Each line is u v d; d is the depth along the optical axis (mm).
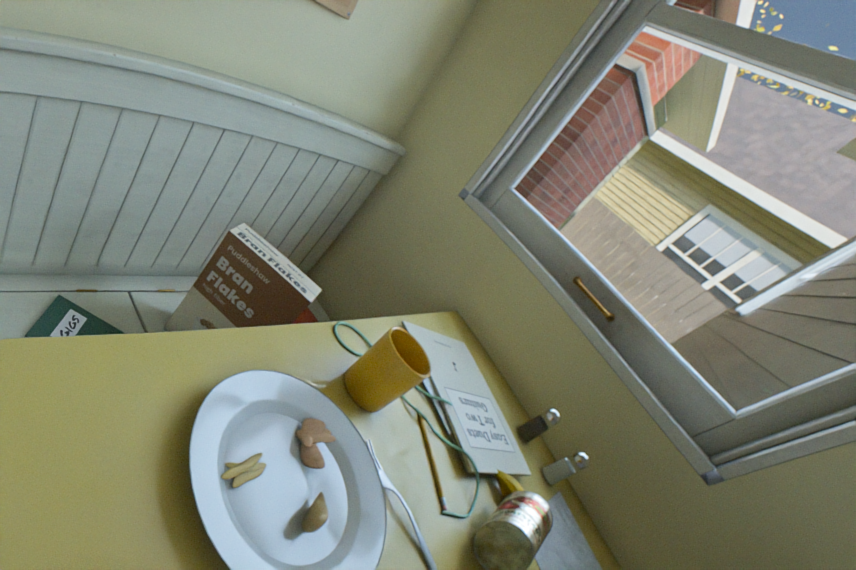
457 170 691
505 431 454
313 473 377
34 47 561
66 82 621
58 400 399
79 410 396
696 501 221
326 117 712
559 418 409
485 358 613
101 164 762
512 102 531
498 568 285
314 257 1109
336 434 405
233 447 387
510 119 543
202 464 356
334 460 391
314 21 610
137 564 303
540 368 508
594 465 378
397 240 877
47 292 932
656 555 253
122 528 323
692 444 240
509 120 546
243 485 359
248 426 407
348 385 472
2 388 397
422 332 592
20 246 890
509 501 325
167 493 351
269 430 407
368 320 593
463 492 383
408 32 618
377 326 588
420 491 379
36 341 442
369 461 379
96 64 603
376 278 946
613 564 298
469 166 659
